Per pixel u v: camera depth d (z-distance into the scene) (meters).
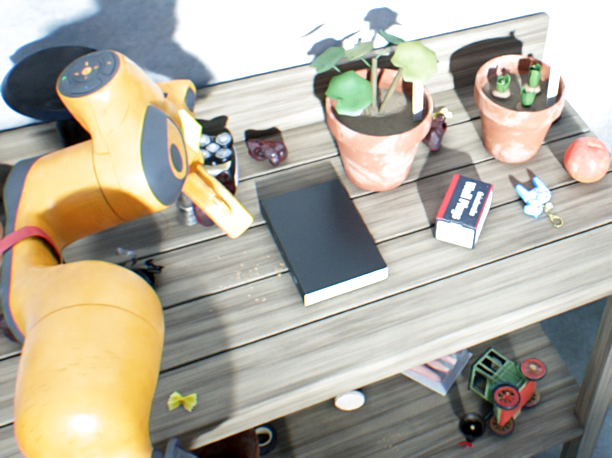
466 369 2.206
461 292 1.621
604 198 1.817
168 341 1.489
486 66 1.815
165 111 1.124
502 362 2.143
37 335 0.817
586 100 2.267
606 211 1.794
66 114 1.378
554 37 2.073
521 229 1.737
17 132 1.583
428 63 1.604
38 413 0.762
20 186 1.026
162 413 1.403
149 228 1.640
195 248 1.621
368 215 1.717
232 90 1.723
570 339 2.619
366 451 2.035
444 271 1.649
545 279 1.662
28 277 0.905
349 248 1.624
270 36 1.721
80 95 1.033
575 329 2.644
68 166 1.031
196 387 1.439
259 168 1.767
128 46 1.600
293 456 2.008
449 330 1.564
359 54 1.722
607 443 2.410
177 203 1.686
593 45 2.151
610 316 1.898
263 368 1.475
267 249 1.637
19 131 1.585
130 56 1.614
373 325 1.553
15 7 1.465
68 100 1.038
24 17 1.482
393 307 1.583
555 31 2.063
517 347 2.264
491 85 1.827
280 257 1.628
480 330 1.590
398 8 1.818
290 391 1.452
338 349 1.514
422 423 2.096
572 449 2.211
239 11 1.657
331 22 1.765
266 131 1.823
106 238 1.615
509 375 2.096
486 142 1.848
